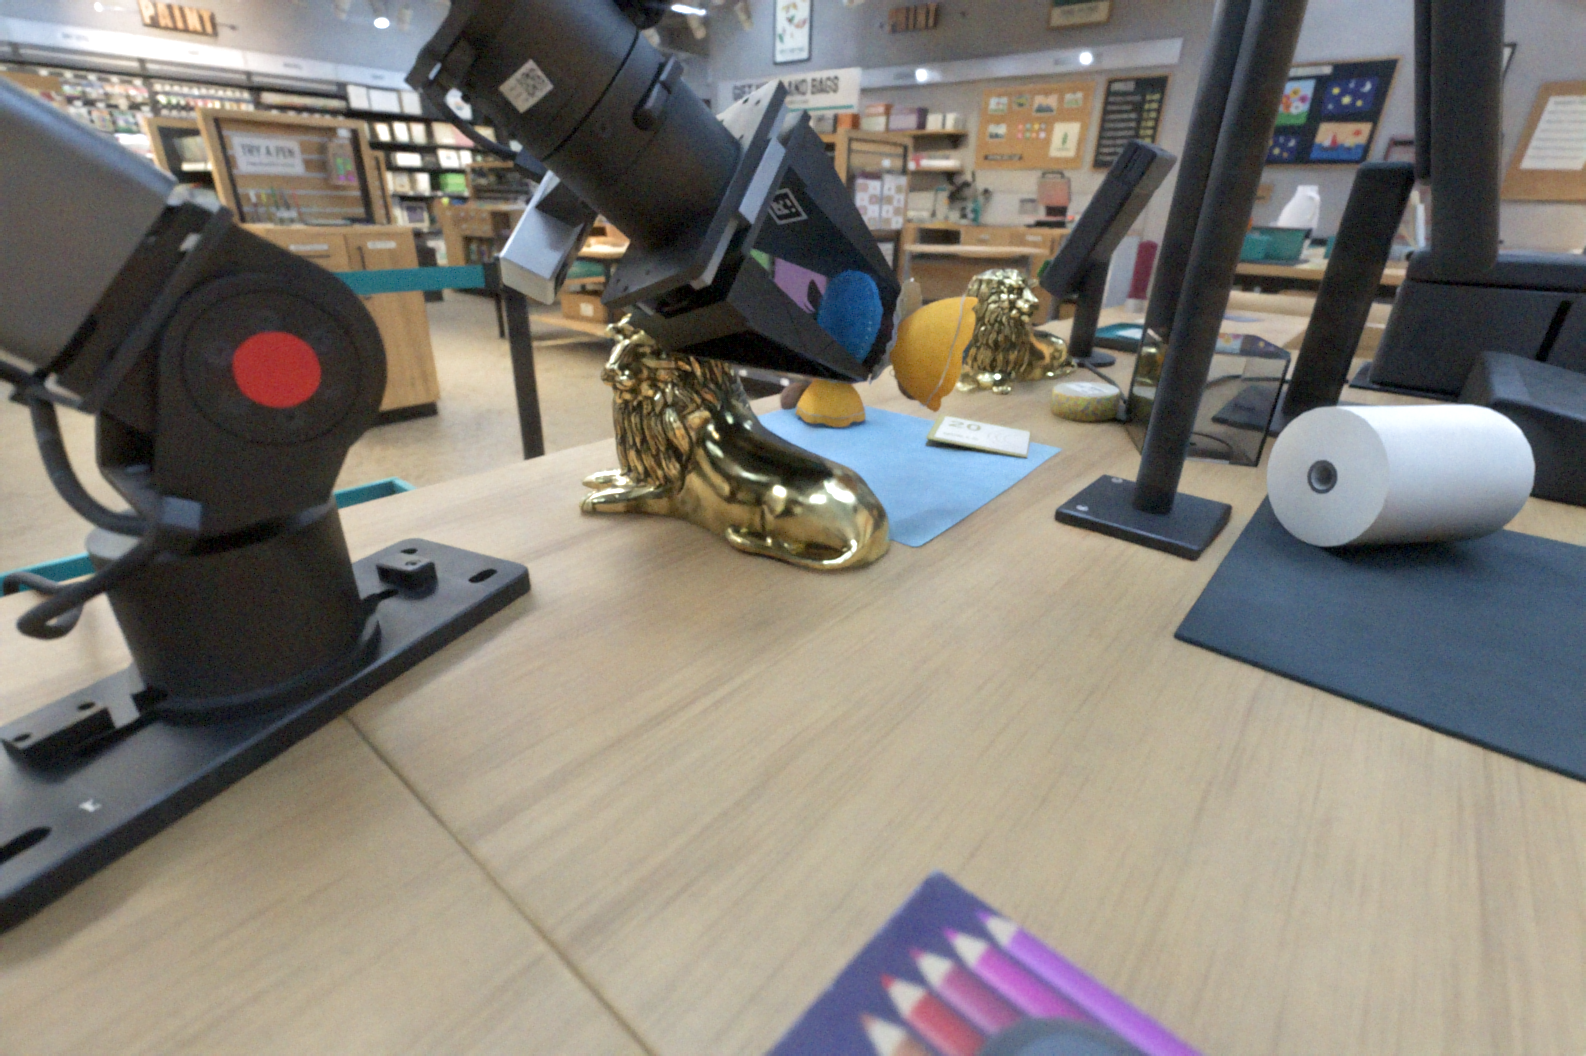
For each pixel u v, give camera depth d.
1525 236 4.974
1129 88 6.198
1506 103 4.851
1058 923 0.178
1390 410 0.356
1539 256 0.643
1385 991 0.165
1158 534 0.374
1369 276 0.544
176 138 3.609
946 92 7.234
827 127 7.959
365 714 0.242
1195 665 0.281
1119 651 0.288
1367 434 0.345
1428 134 0.474
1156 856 0.197
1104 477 0.451
